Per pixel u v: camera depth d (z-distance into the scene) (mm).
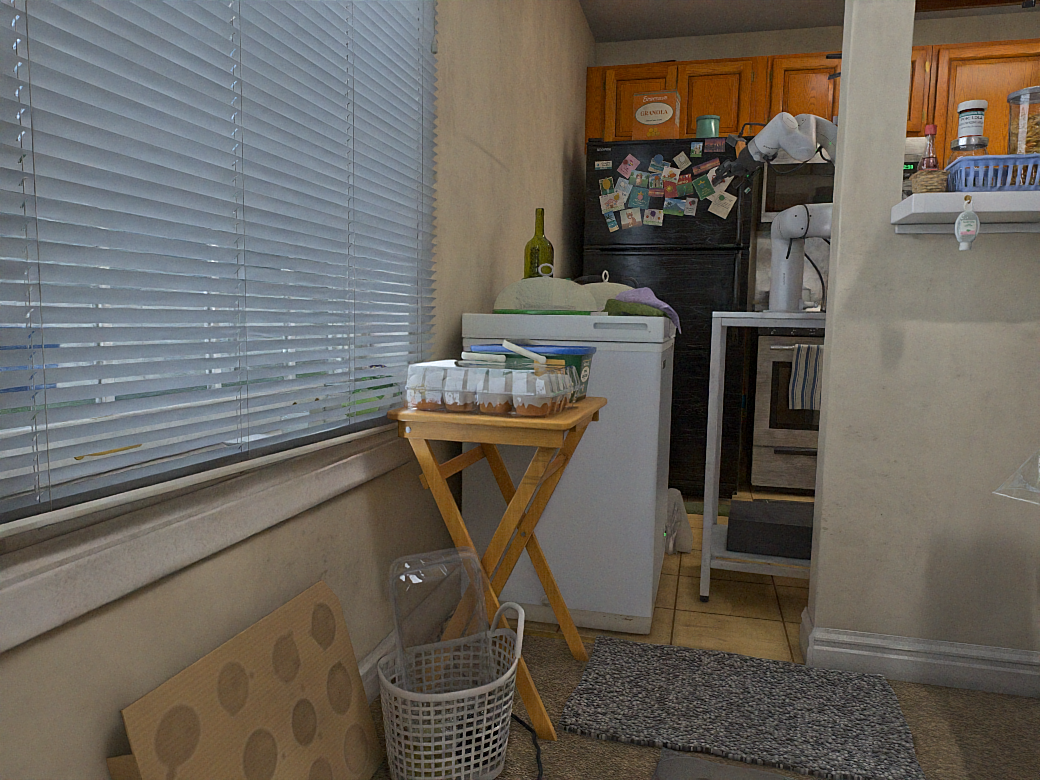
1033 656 1714
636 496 1960
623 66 3967
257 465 1112
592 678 1743
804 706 1641
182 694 992
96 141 816
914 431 1734
